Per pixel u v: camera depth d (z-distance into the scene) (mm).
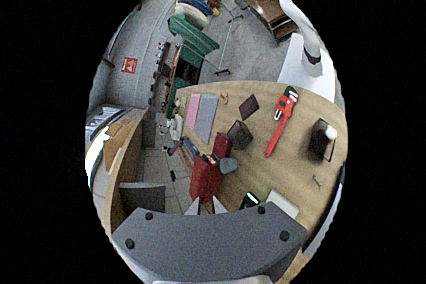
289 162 263
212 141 613
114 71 1270
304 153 222
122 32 742
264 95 350
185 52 2215
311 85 284
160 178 580
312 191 180
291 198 239
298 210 197
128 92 1894
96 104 749
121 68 1446
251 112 396
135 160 451
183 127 1091
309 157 206
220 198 518
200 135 715
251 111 396
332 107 121
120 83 1596
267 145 334
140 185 204
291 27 572
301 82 332
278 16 509
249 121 405
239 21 1516
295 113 251
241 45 1489
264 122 348
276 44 908
